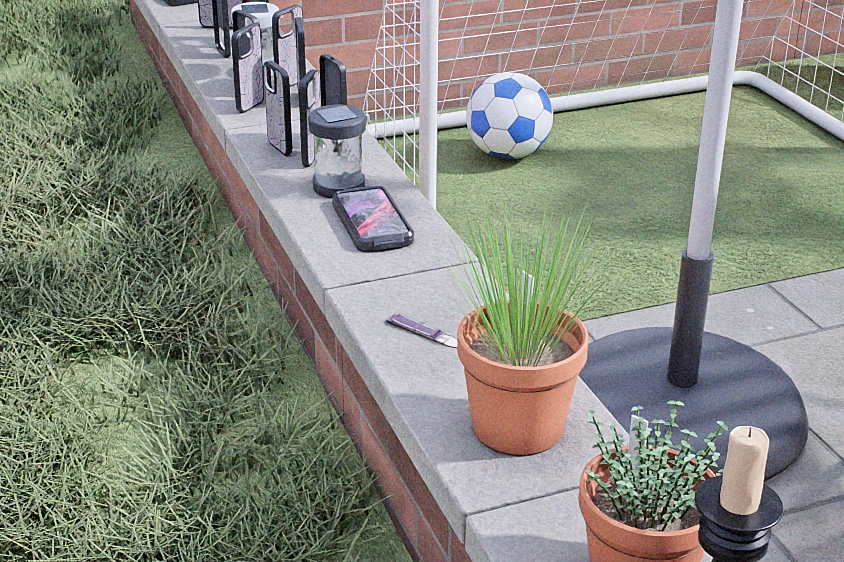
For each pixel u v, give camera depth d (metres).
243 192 2.399
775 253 2.906
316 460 1.914
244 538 1.727
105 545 1.768
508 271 1.425
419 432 1.558
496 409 1.483
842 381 2.470
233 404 2.026
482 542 1.392
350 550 1.707
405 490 1.724
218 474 1.891
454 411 1.596
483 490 1.465
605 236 2.965
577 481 1.481
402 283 1.865
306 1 3.317
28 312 2.168
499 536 1.398
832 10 3.932
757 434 1.059
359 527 1.802
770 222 3.030
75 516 1.774
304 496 1.814
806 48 3.965
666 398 2.290
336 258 1.927
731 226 3.018
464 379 1.656
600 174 3.256
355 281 1.872
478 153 3.361
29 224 2.431
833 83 3.799
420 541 1.698
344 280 1.871
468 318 1.455
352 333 1.751
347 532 1.787
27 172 2.554
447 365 1.683
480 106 3.216
